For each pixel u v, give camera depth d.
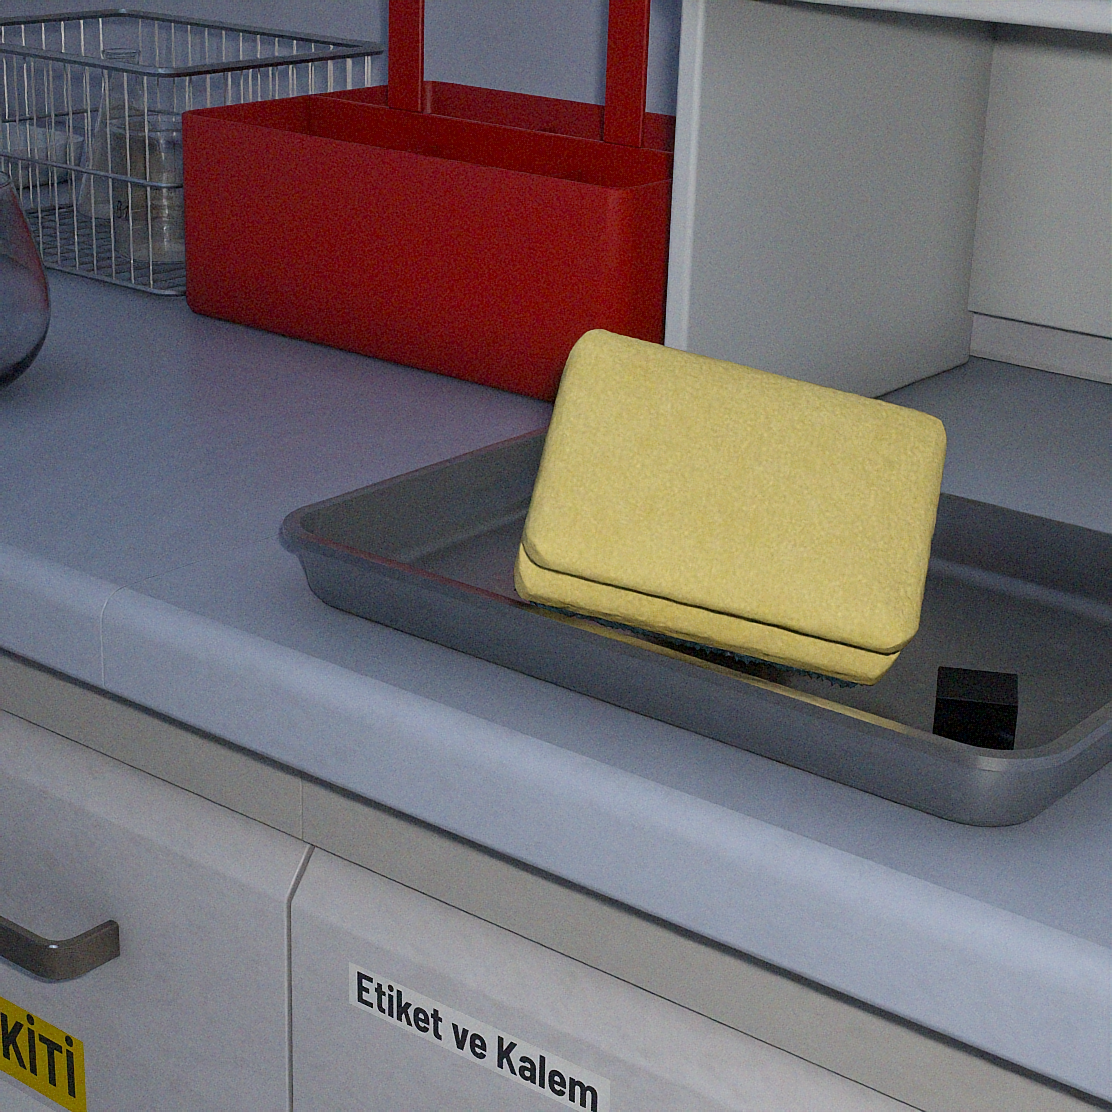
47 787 0.909
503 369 1.061
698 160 0.906
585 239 1.009
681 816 0.650
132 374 1.077
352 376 1.087
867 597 0.684
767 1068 0.709
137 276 1.259
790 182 0.967
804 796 0.657
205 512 0.885
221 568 0.825
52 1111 0.968
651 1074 0.730
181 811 0.869
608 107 1.107
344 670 0.737
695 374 0.709
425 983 0.790
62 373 1.074
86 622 0.804
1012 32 1.079
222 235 1.161
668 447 0.695
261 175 1.132
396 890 0.805
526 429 1.010
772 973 0.696
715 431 0.700
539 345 1.043
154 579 0.811
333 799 0.808
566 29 1.447
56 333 1.147
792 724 0.663
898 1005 0.613
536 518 0.685
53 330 1.153
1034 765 0.619
